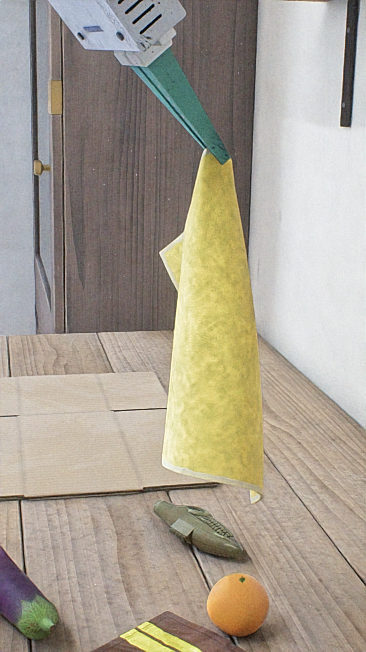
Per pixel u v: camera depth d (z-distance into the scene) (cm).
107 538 92.4
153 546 91.0
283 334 159.3
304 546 91.6
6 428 120.0
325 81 135.8
